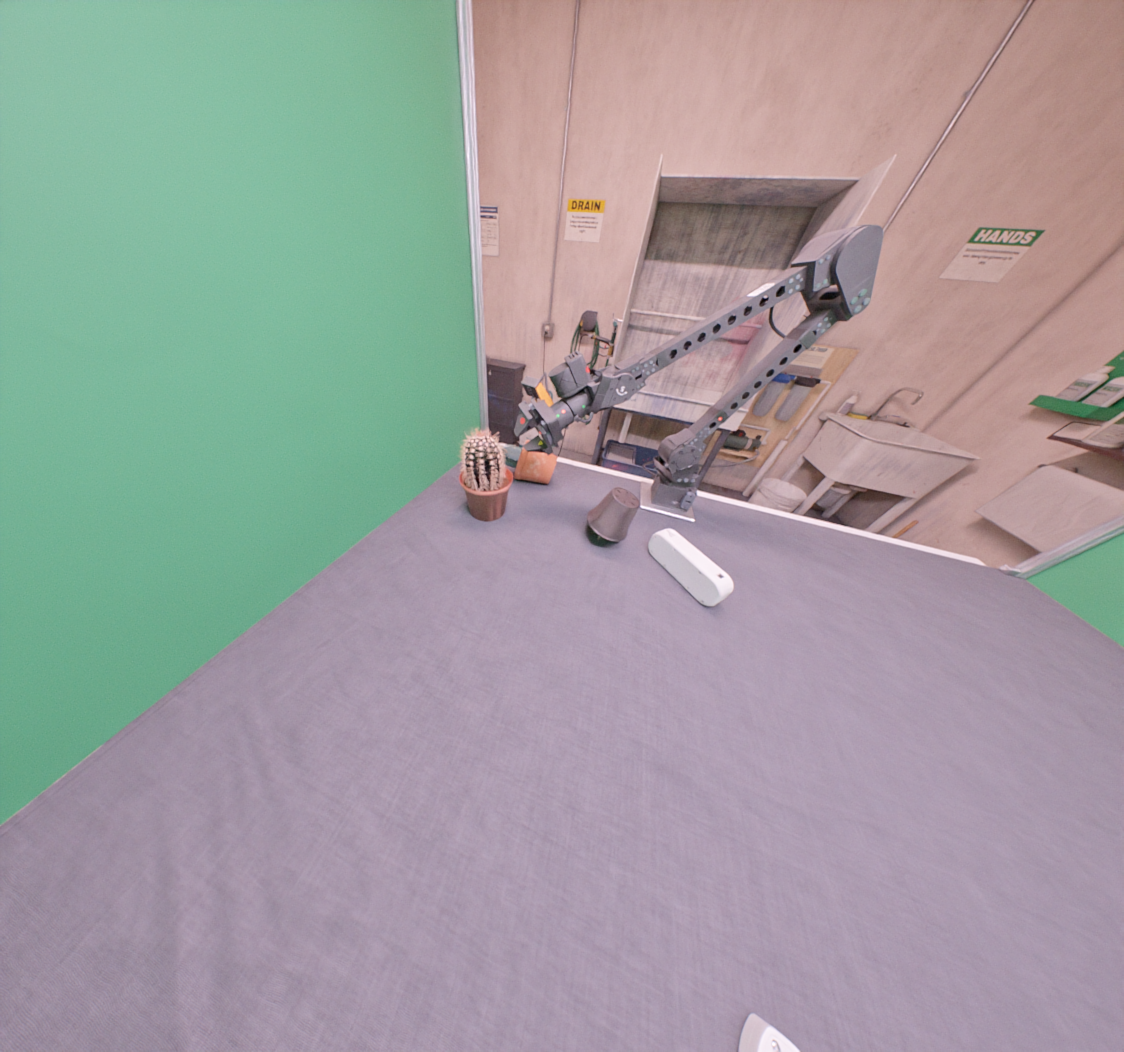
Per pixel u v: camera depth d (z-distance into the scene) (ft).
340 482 1.471
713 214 5.265
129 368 0.758
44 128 0.582
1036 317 4.941
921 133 4.317
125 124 0.663
